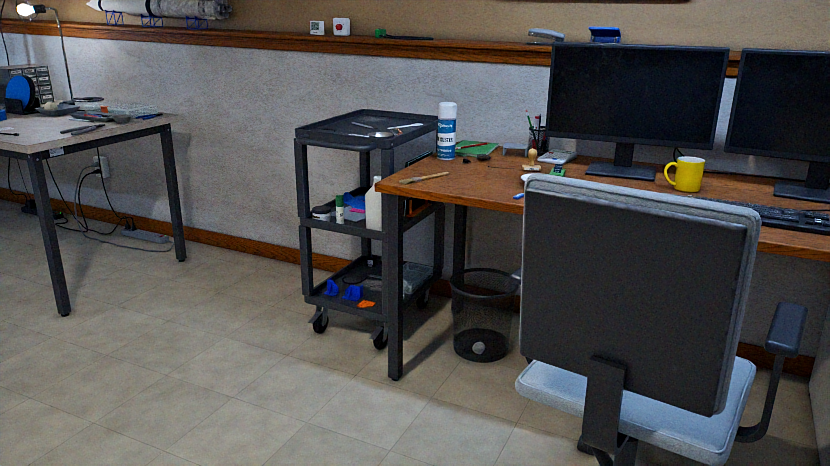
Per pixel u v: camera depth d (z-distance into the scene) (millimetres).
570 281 1289
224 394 2236
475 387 2290
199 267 3250
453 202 1953
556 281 1308
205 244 3542
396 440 2016
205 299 2916
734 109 2014
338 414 2136
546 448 1989
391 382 2313
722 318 1142
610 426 1330
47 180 3991
